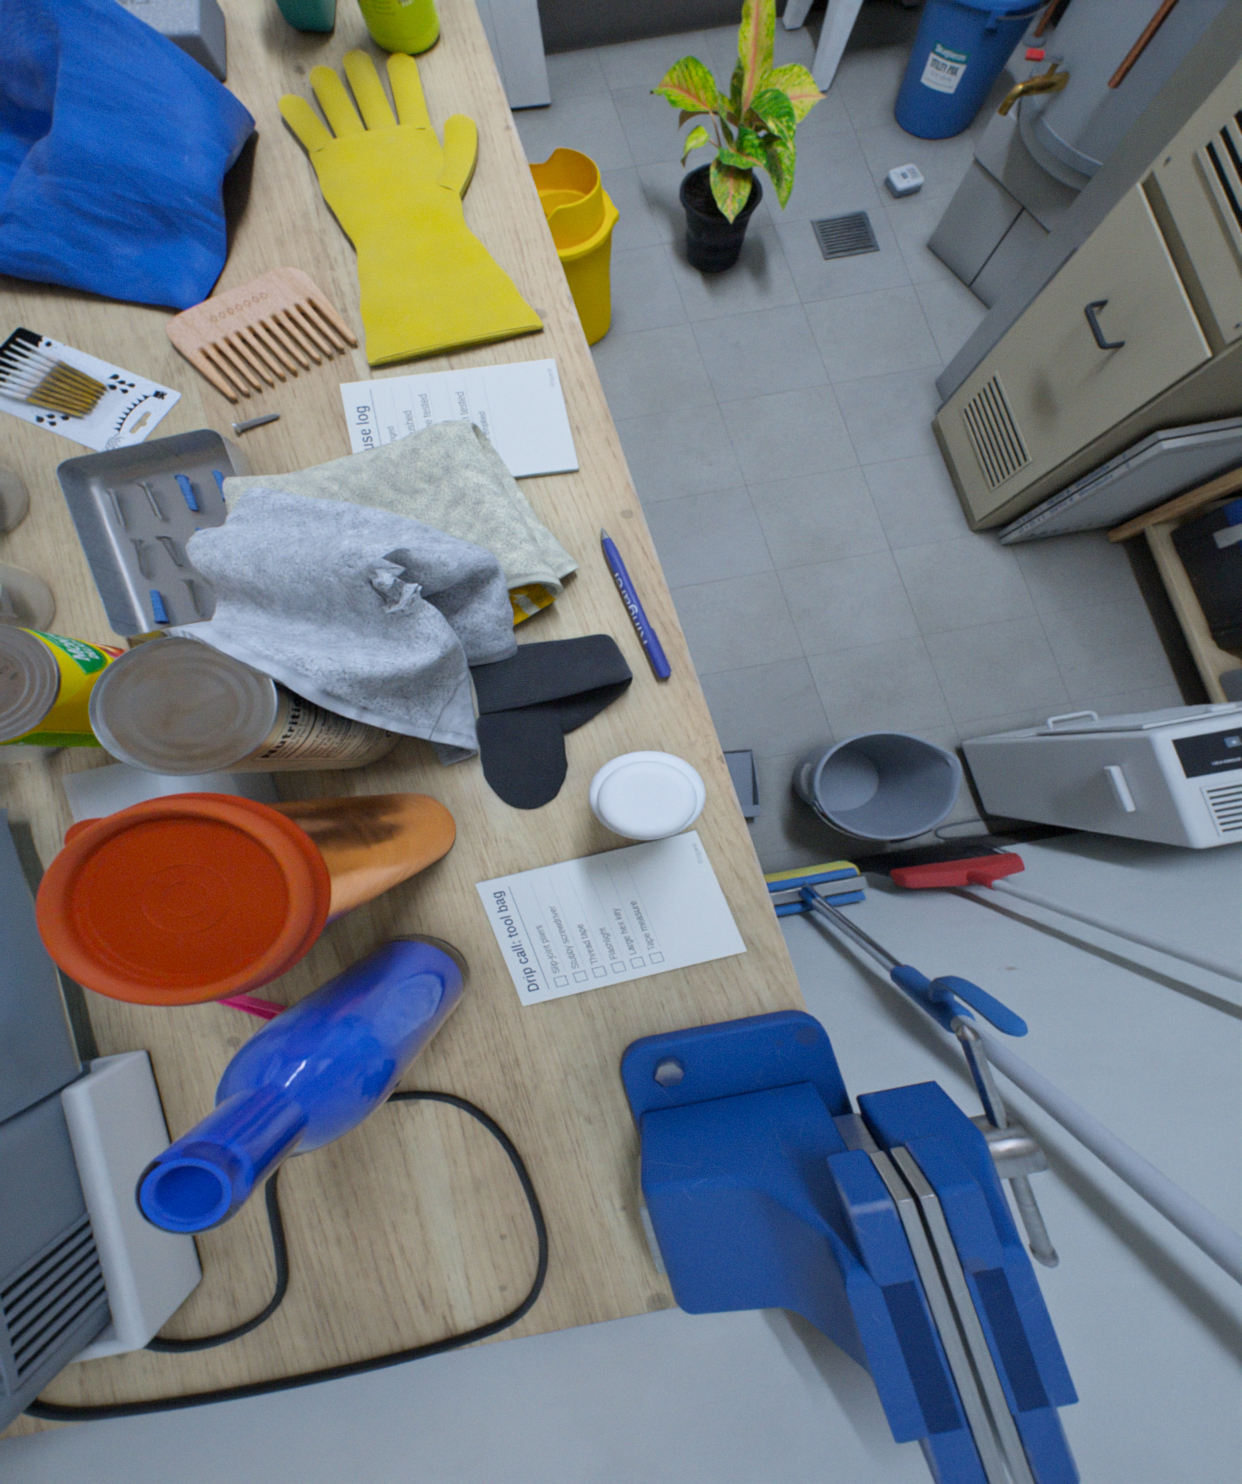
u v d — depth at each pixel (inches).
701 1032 11.86
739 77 40.80
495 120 13.82
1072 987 21.92
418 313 13.15
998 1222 7.73
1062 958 24.36
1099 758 32.93
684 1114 11.14
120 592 12.62
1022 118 39.70
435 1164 12.01
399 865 9.34
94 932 6.47
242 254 13.55
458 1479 9.82
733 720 48.30
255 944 6.47
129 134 11.76
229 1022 12.23
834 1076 11.61
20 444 13.19
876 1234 7.28
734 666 48.64
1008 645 48.80
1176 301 28.90
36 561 12.99
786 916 36.47
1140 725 30.96
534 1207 11.75
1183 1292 10.67
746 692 48.48
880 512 49.69
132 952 6.47
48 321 13.42
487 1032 12.22
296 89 13.88
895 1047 20.11
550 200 41.85
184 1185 6.48
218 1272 11.85
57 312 13.44
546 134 52.35
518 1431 10.38
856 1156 8.20
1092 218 33.42
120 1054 11.96
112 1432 11.68
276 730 8.42
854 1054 20.14
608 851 12.40
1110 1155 12.08
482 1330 11.63
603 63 52.90
